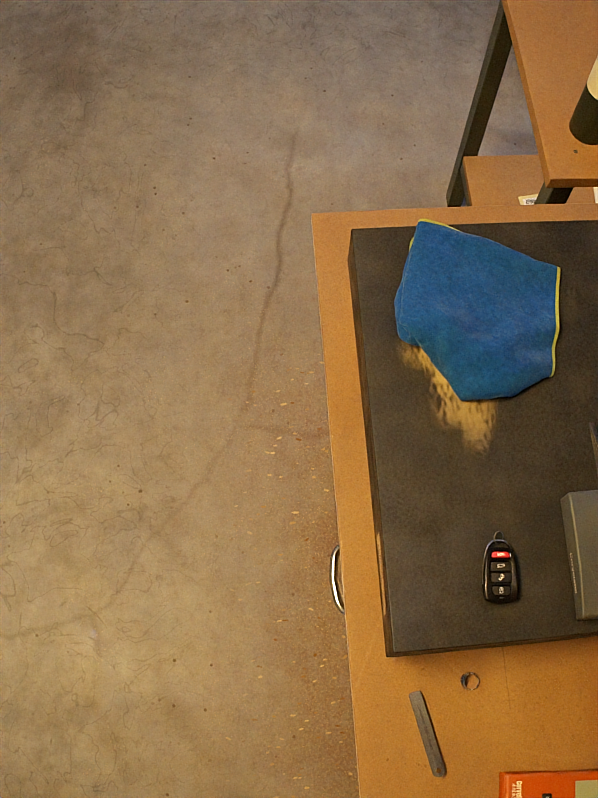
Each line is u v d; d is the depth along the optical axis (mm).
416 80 2267
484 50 2306
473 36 2321
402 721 990
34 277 2072
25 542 1872
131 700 1771
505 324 1029
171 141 2196
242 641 1814
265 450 1944
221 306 2051
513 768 973
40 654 1797
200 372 2000
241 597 1842
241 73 2268
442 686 1003
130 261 2087
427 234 1065
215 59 2283
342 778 1727
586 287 1065
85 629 1816
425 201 2148
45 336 2024
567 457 996
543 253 1079
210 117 2221
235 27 2319
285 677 1791
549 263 1074
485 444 1000
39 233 2110
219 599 1841
